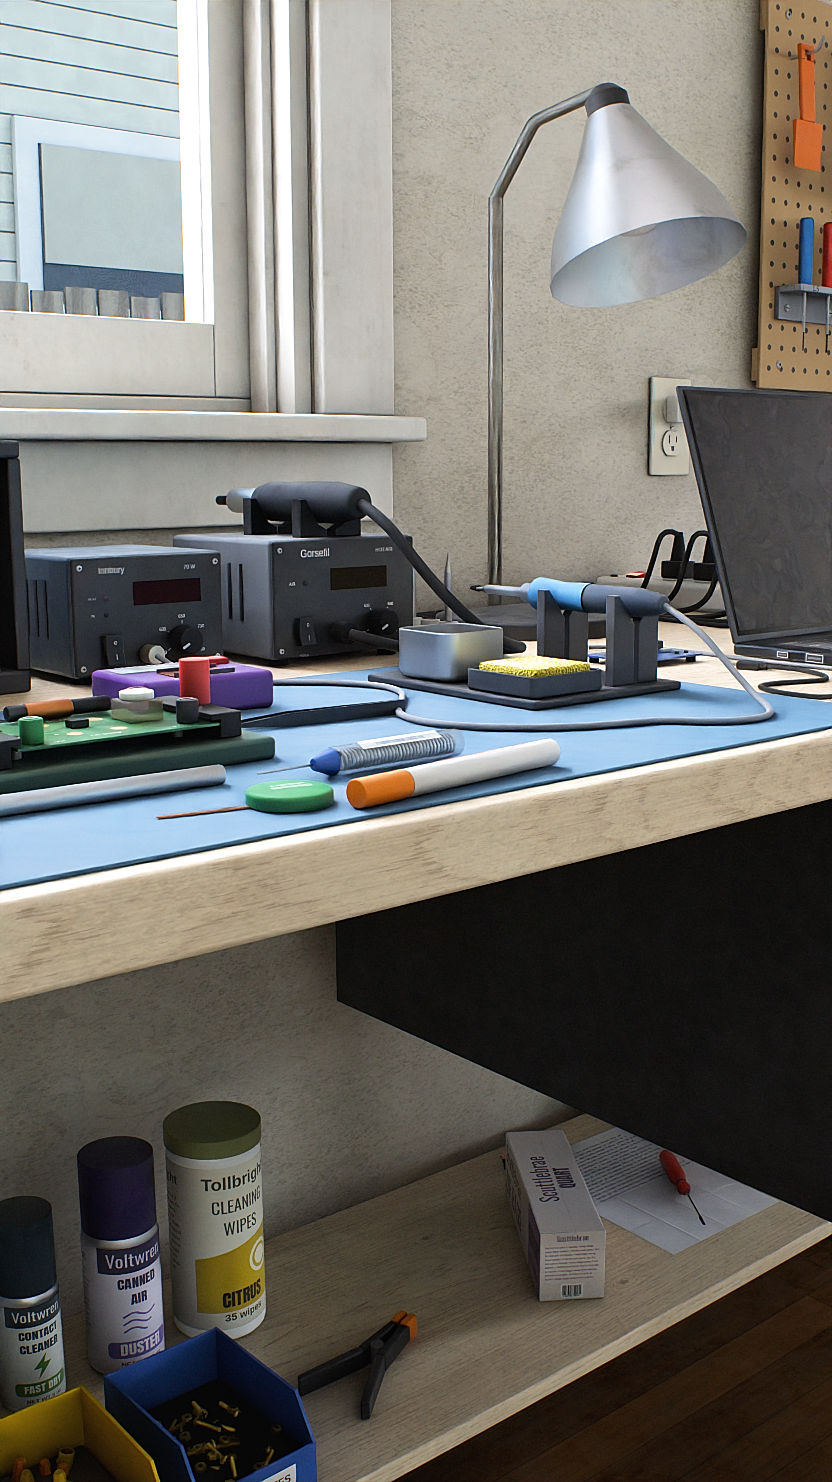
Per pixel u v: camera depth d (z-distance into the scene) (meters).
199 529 1.346
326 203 1.362
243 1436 1.109
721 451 1.205
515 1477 1.381
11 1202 1.190
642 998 1.118
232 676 0.904
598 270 1.285
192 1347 1.166
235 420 1.302
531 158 1.540
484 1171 1.607
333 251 1.375
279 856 0.590
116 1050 1.367
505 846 0.671
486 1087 1.695
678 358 1.731
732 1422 1.459
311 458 1.398
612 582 1.637
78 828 0.613
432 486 1.516
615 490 1.693
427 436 1.503
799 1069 1.010
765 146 1.747
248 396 1.431
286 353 1.394
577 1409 1.484
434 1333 1.301
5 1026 1.290
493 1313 1.332
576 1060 1.184
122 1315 1.222
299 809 0.639
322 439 1.368
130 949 0.551
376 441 1.437
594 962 1.154
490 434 1.378
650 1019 1.114
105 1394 1.117
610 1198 1.543
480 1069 1.684
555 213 1.573
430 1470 1.392
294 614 1.124
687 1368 1.552
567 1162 1.476
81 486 1.249
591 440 1.656
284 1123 1.509
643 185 1.145
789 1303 1.672
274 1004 1.479
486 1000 1.262
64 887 0.534
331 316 1.384
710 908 1.055
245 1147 1.263
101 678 0.912
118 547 1.136
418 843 0.637
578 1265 1.346
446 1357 1.264
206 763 0.732
